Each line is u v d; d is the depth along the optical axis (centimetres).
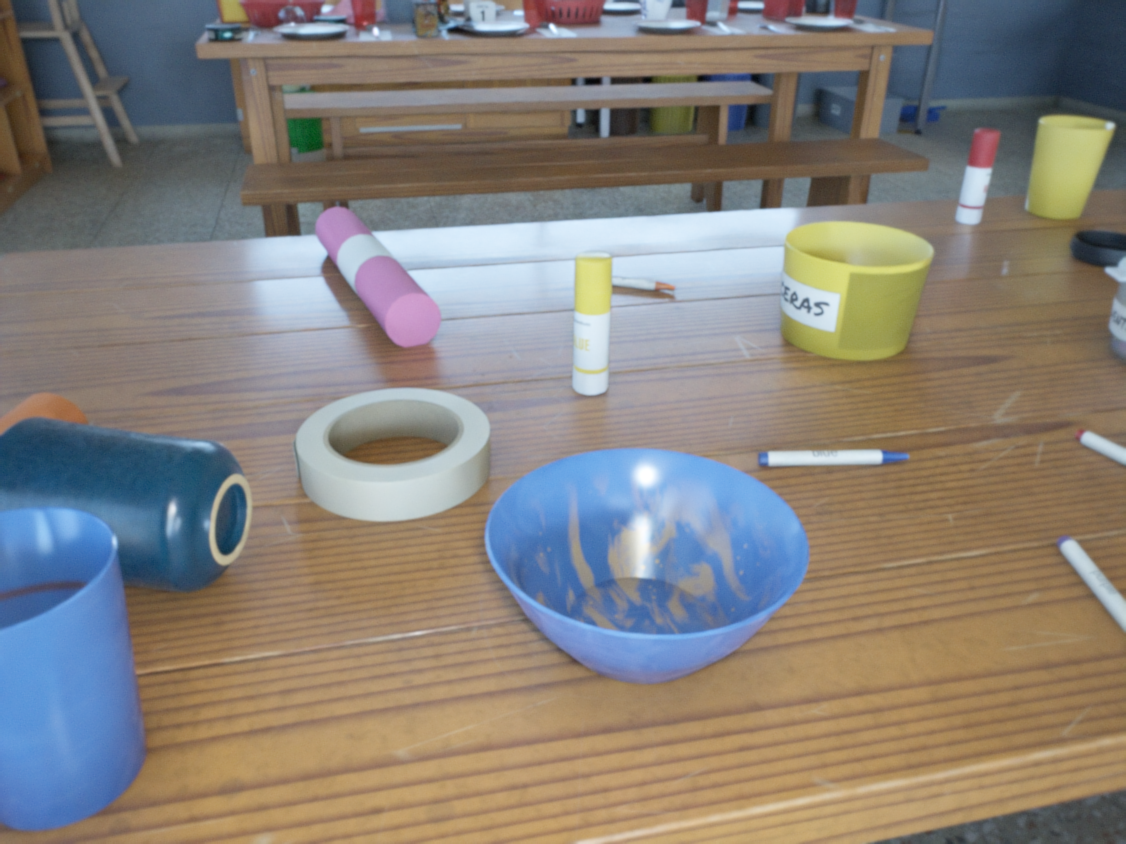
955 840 119.0
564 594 44.4
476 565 47.8
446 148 337.4
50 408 53.8
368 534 50.0
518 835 33.9
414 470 51.0
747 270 87.4
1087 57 543.4
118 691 33.4
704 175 240.8
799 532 40.8
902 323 69.4
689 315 77.5
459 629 43.8
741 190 394.6
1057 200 101.8
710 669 41.4
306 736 37.8
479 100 323.5
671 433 60.0
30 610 35.9
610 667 37.8
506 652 42.2
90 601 30.8
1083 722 38.9
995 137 96.6
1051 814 122.6
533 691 40.1
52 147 451.1
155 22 443.0
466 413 56.9
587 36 246.5
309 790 35.5
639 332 74.3
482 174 233.8
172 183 395.2
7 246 320.7
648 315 77.4
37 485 42.0
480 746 37.5
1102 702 39.9
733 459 57.3
